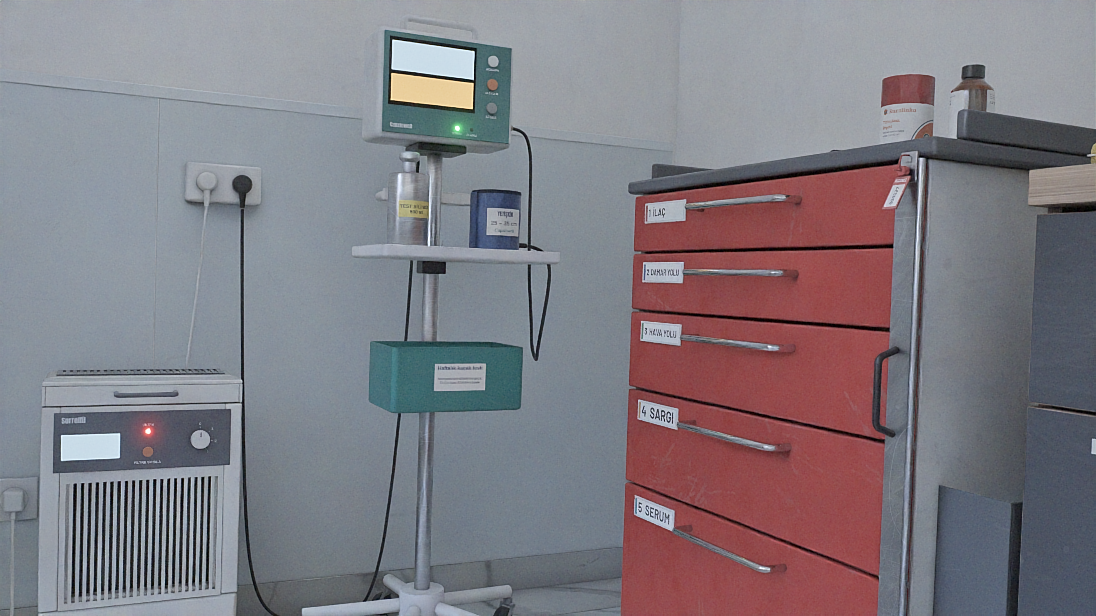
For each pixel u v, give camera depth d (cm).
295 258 212.5
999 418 118.7
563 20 238.4
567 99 239.7
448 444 229.7
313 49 212.6
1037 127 116.4
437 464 228.7
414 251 166.3
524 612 222.5
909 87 149.3
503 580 236.8
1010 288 118.6
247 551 206.4
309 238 213.7
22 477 191.4
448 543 230.7
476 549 233.9
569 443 243.7
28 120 189.3
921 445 112.9
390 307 222.2
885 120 152.0
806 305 127.8
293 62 210.8
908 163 111.8
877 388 111.4
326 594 218.0
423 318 193.1
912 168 111.3
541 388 239.7
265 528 212.1
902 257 112.4
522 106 234.6
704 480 147.5
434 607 192.6
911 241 111.2
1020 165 116.1
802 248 137.6
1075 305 97.5
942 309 113.5
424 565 194.1
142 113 198.0
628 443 167.6
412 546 226.9
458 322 229.6
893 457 113.1
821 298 125.3
